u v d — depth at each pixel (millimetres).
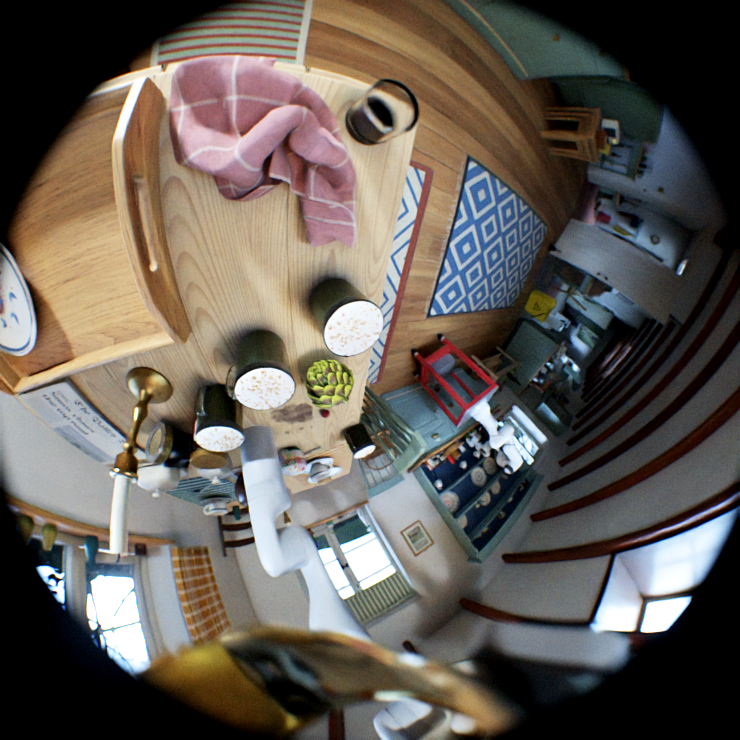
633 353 1892
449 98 400
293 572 985
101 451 153
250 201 143
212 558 671
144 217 72
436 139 595
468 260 1361
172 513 580
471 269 1453
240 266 188
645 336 1606
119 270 89
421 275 1270
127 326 126
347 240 200
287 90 55
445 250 1196
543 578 602
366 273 287
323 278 259
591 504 856
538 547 977
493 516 1392
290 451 510
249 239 172
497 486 1803
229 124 65
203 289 177
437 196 874
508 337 3193
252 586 784
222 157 80
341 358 390
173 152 58
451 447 1768
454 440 1780
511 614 474
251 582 808
